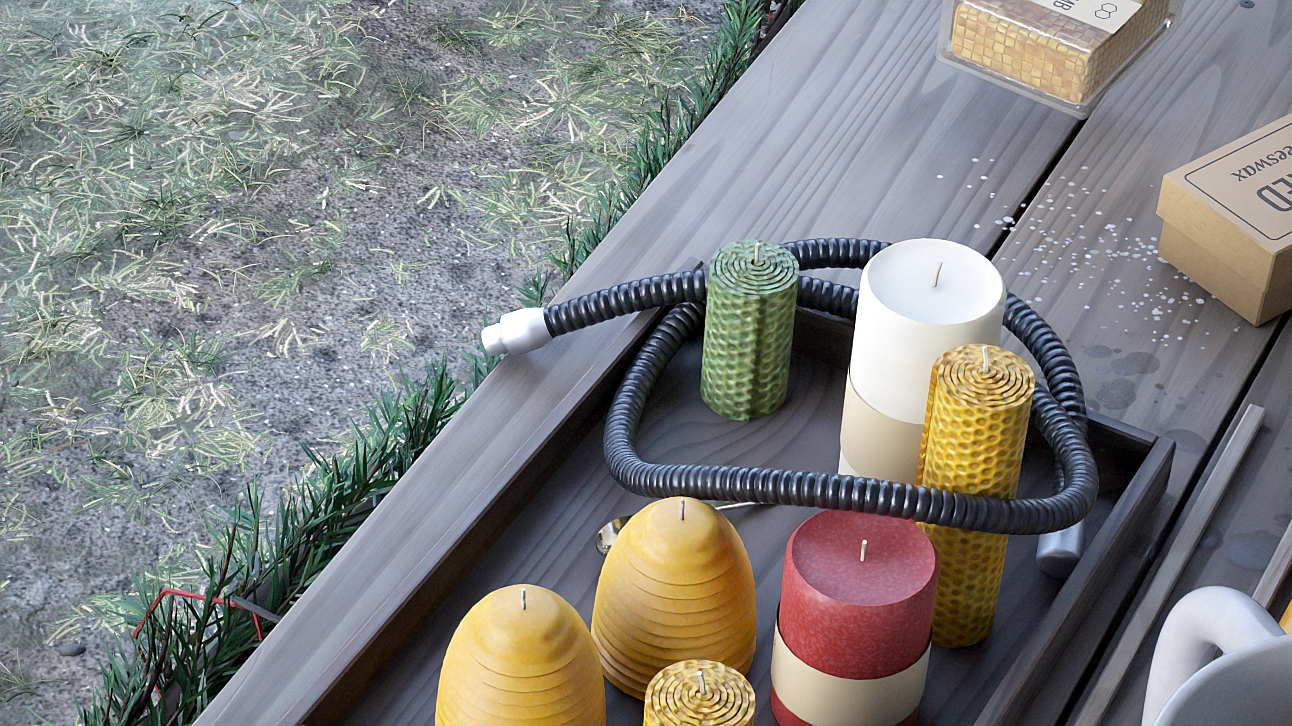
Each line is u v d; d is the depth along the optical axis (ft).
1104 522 4.318
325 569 4.312
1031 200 5.059
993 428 3.972
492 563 4.313
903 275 4.241
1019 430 4.000
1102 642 4.295
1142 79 5.278
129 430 8.365
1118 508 4.335
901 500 3.977
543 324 4.606
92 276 8.839
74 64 9.594
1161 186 4.829
